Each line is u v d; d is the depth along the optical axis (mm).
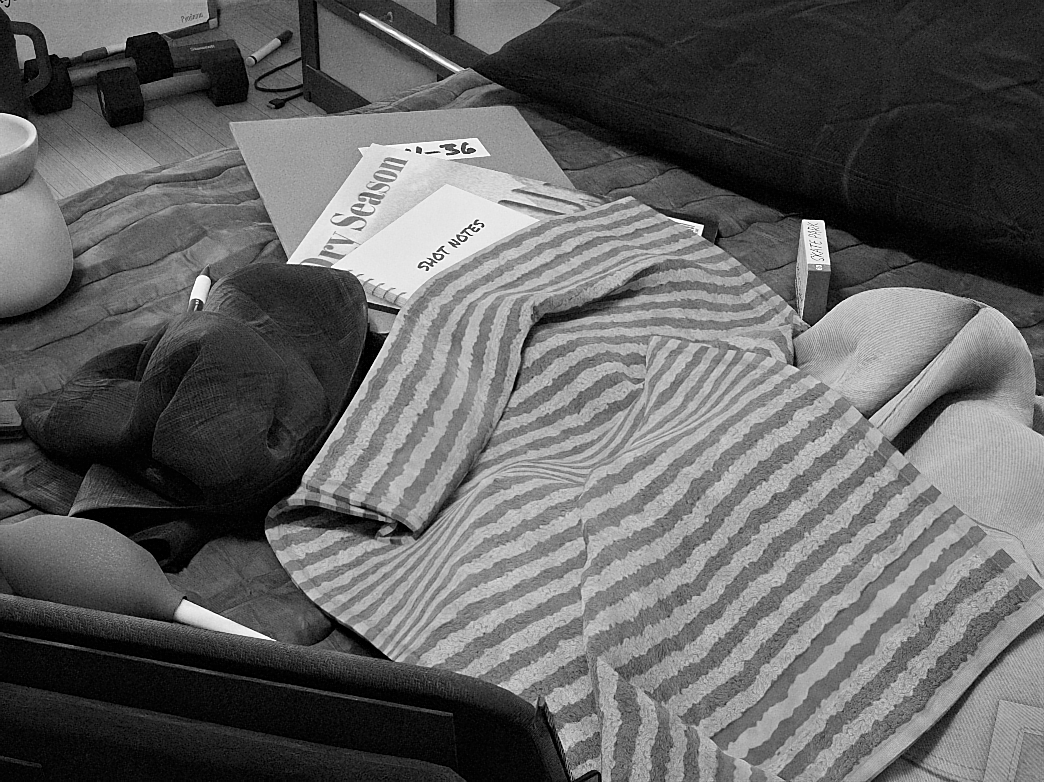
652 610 781
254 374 897
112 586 820
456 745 571
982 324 831
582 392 1007
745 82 1211
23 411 979
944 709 726
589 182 1270
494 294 1050
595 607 752
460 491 945
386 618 827
